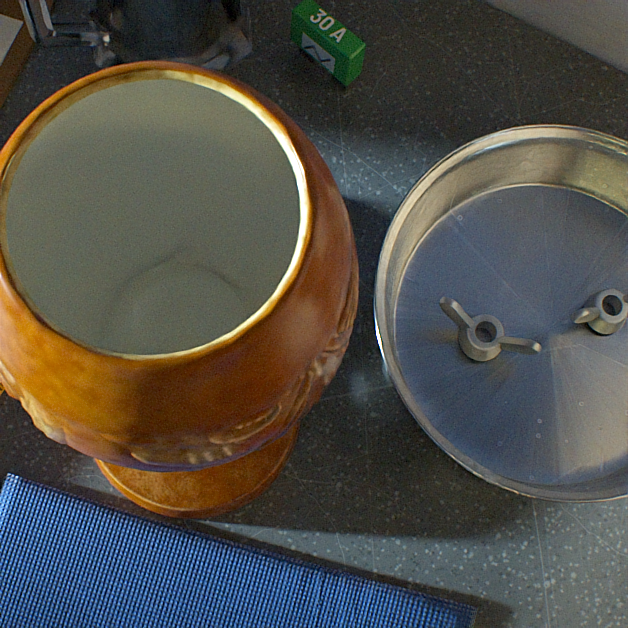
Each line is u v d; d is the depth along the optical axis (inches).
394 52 17.38
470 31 17.49
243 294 11.98
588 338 15.60
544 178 16.12
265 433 9.66
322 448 15.69
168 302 12.26
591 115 17.07
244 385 8.74
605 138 15.22
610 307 15.72
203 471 14.96
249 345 8.43
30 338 8.53
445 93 17.18
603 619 14.97
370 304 16.26
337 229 9.01
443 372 15.49
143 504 15.12
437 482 15.54
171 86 9.48
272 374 8.85
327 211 8.79
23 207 10.62
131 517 15.32
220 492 14.94
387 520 15.41
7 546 15.21
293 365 8.98
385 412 15.82
